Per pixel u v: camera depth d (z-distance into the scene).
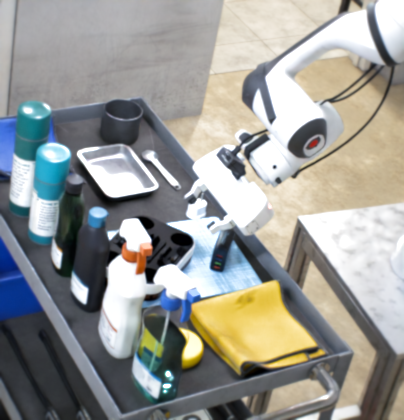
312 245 2.525
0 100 3.916
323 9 5.266
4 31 3.758
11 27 3.760
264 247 2.301
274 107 2.117
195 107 4.354
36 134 2.192
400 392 3.381
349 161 4.307
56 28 3.835
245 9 5.138
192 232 2.359
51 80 3.955
